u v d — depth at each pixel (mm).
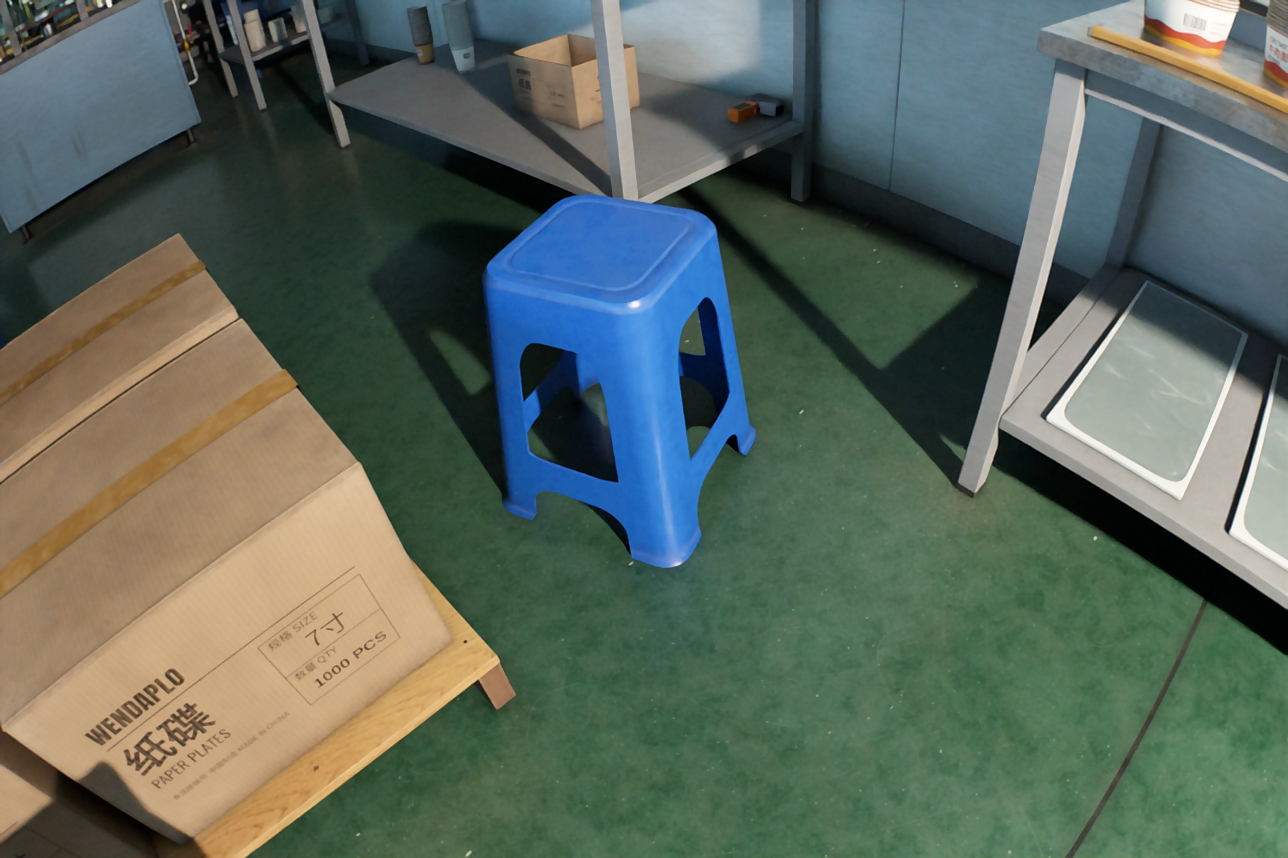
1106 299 1334
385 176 2396
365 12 3354
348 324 1776
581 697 1071
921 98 1620
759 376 1528
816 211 1990
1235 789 843
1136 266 1441
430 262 1944
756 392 1496
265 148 2819
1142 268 1432
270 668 778
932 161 1705
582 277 989
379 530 809
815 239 1886
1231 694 949
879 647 1092
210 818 802
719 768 982
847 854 882
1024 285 967
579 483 1192
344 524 768
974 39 1422
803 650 1100
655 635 1137
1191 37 712
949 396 1455
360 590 831
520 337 1047
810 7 1615
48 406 878
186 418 822
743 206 2027
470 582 1224
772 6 1756
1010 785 918
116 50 2507
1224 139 642
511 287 999
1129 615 1077
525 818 945
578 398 1518
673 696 1064
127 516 714
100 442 810
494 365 1115
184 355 918
